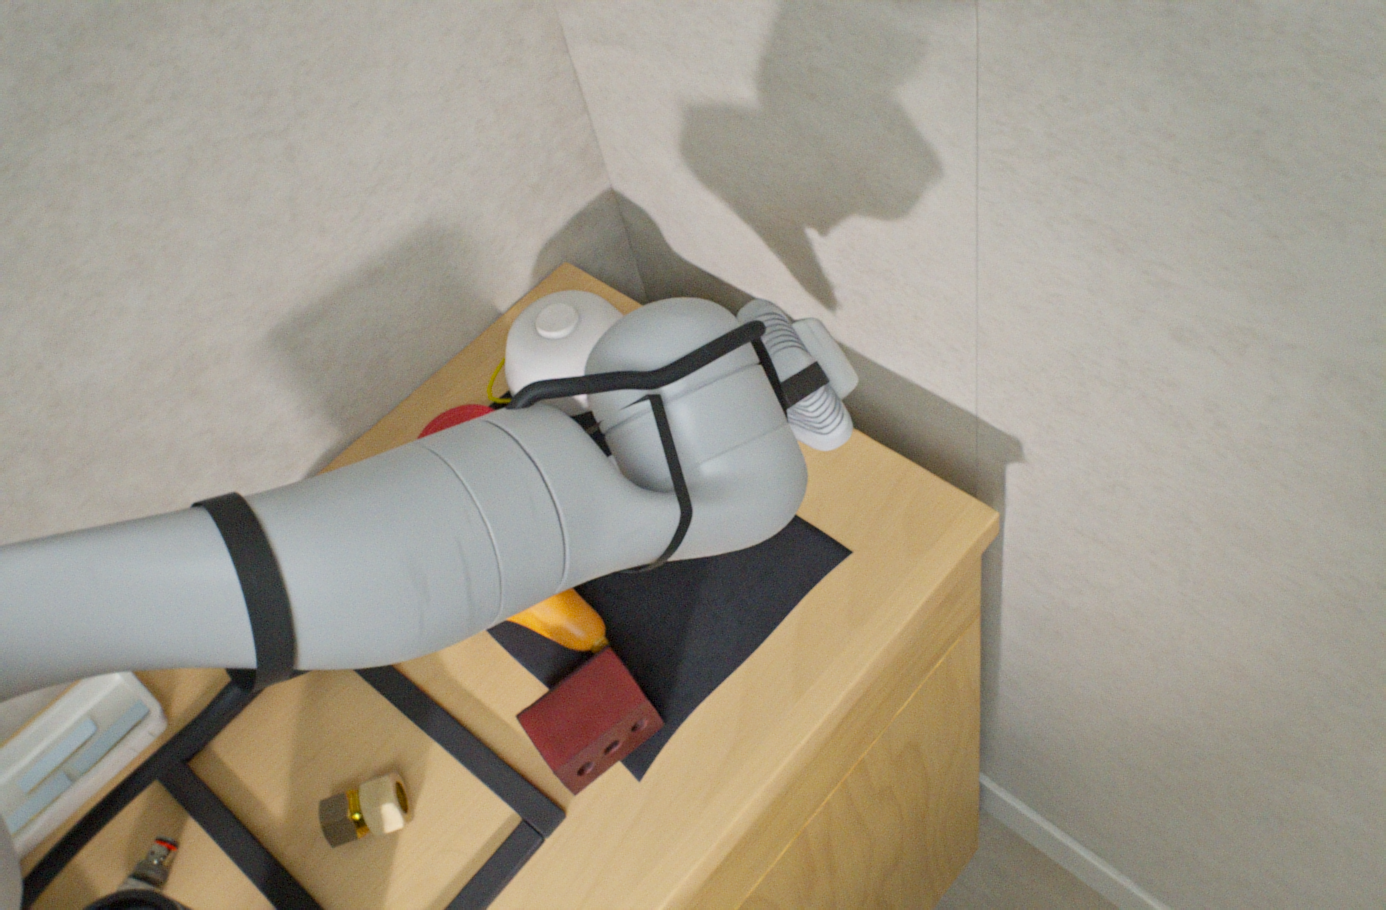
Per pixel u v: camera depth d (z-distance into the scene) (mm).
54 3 693
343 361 978
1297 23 539
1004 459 974
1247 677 949
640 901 753
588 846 779
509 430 415
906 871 1258
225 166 820
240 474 955
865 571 866
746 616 860
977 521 875
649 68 935
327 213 899
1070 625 1096
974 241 806
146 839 835
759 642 845
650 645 859
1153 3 583
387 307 986
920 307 905
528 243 1072
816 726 803
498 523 392
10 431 796
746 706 819
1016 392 895
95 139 747
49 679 354
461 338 1066
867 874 1141
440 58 909
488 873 771
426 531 378
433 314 1028
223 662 371
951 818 1298
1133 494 882
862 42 746
